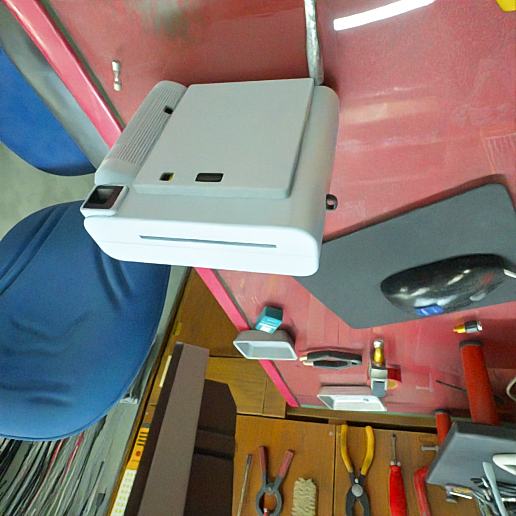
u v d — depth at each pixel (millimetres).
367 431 776
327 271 390
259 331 543
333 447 788
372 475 736
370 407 720
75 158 790
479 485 592
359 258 363
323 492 743
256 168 178
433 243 328
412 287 352
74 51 240
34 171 1207
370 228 326
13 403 569
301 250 170
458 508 675
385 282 381
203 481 50
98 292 594
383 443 765
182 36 220
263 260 184
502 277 326
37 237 725
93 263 628
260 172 176
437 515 676
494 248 321
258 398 896
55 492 854
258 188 169
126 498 815
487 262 324
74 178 1371
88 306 594
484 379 436
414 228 317
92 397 519
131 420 959
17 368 602
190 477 50
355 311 449
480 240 316
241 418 883
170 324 1129
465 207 289
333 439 798
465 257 333
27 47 317
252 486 787
